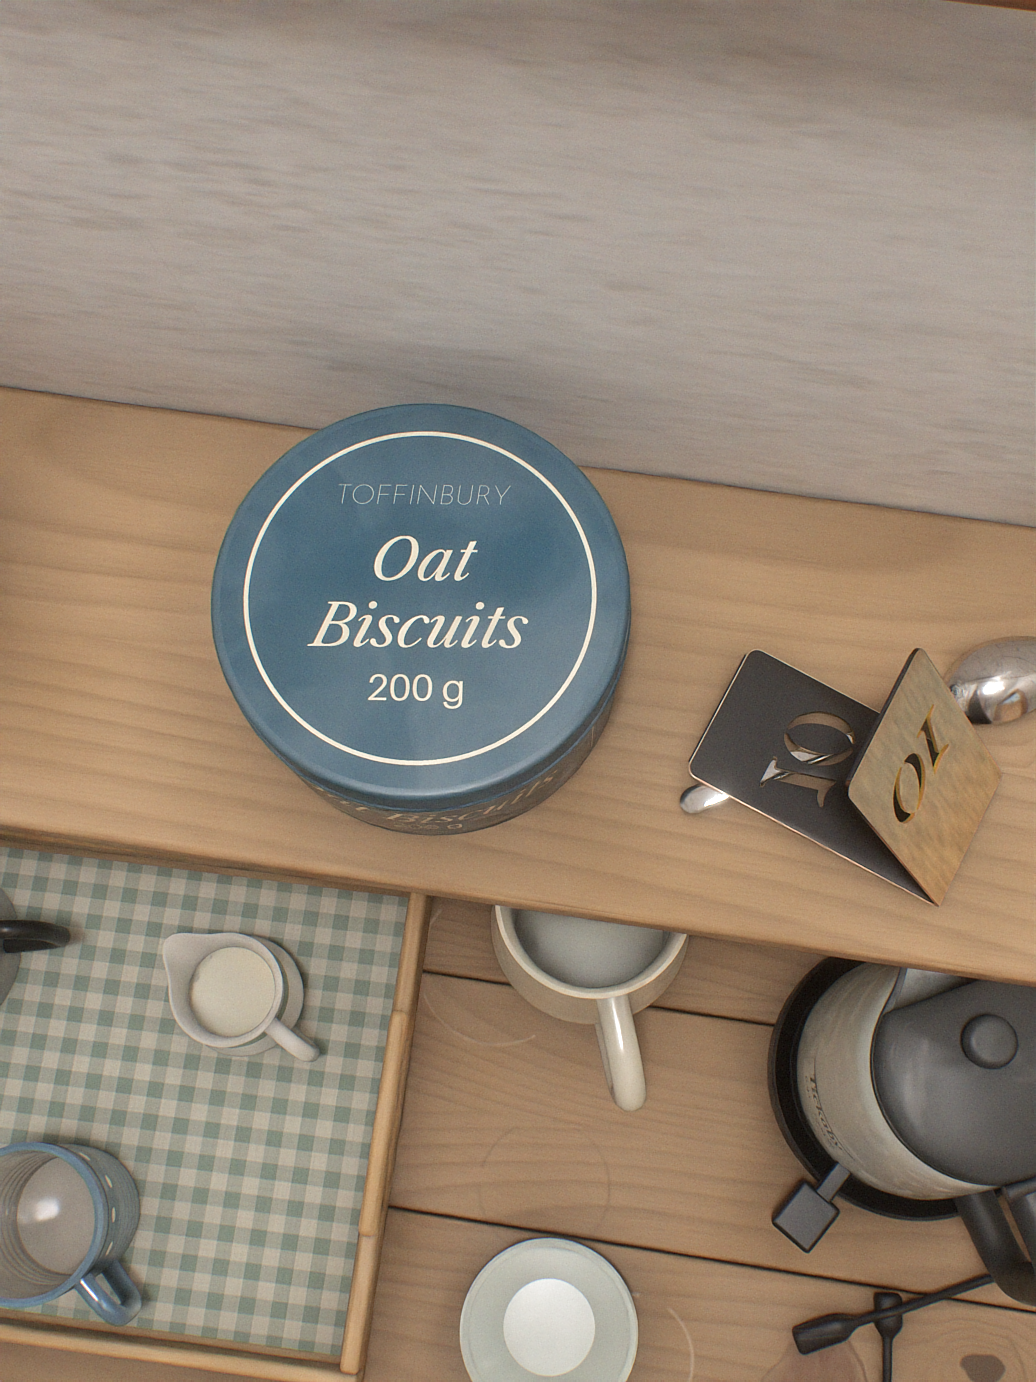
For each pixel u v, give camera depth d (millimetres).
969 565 548
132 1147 893
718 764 524
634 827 527
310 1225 881
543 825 528
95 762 536
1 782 535
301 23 350
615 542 477
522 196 404
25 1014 913
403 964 888
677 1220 884
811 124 357
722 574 549
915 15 318
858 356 458
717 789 522
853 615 544
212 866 934
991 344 439
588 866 524
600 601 472
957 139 354
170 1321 869
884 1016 731
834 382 475
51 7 359
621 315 456
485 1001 917
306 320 489
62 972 919
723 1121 898
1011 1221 881
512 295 454
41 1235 877
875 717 530
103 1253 810
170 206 436
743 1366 865
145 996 914
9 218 456
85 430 567
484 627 470
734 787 523
